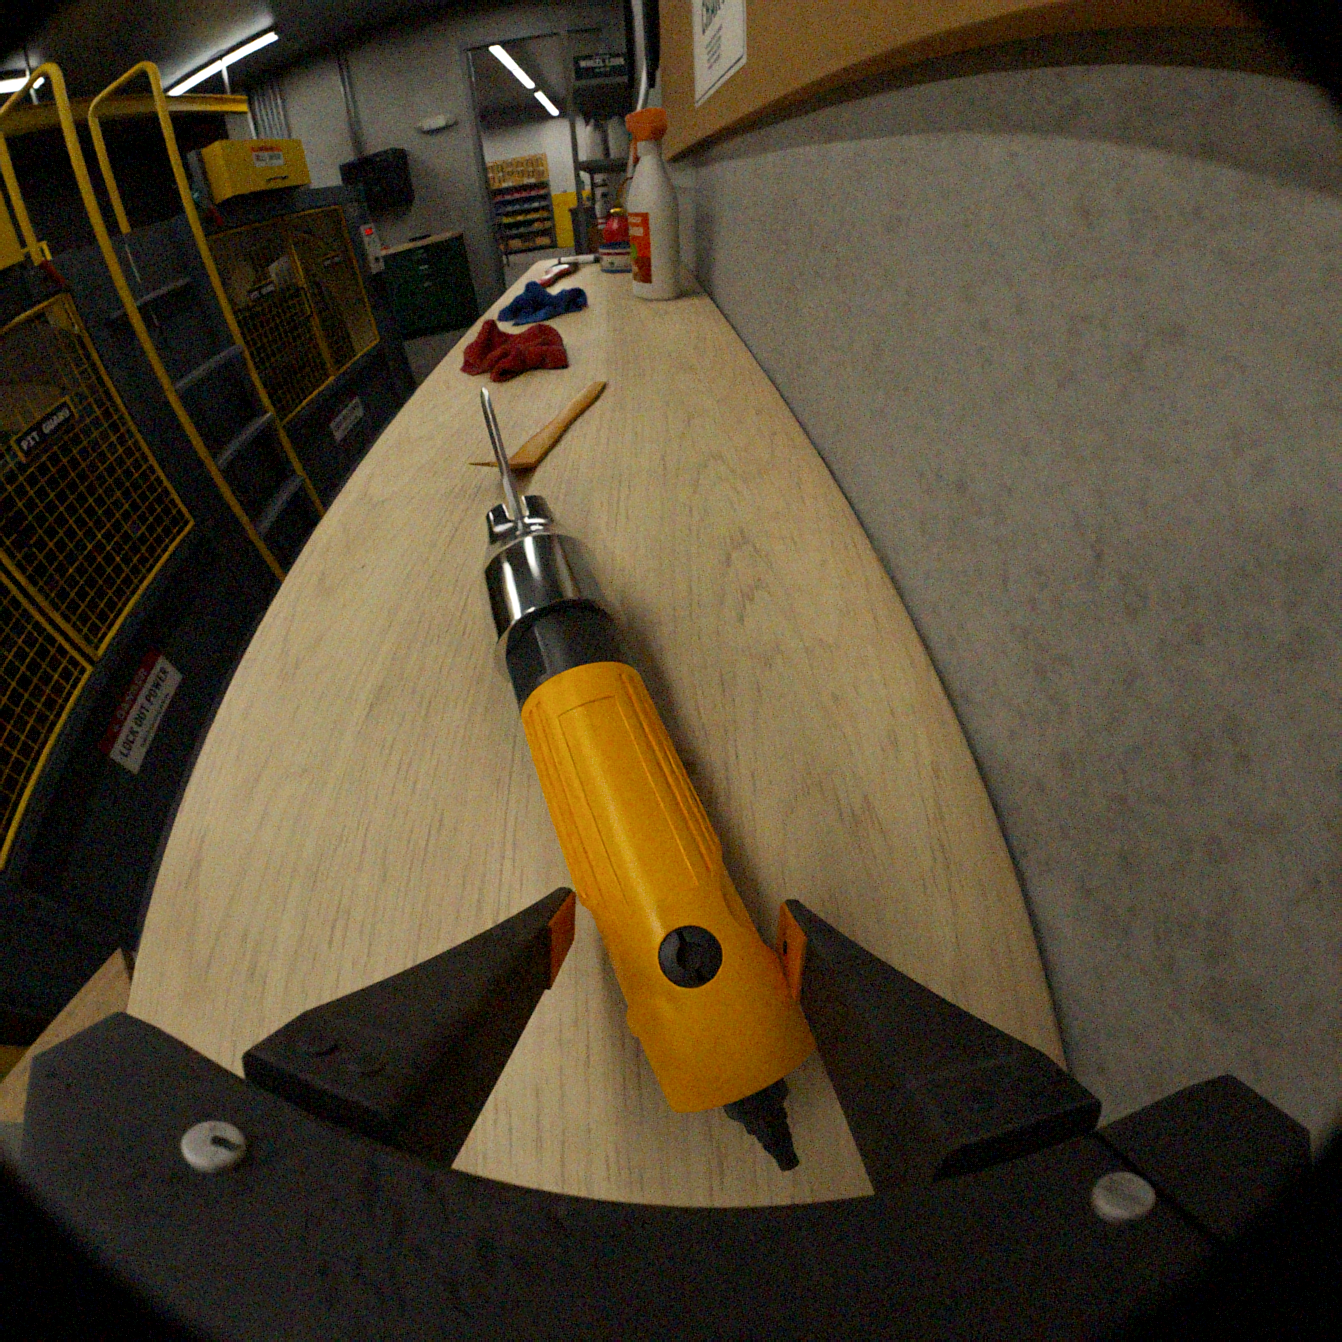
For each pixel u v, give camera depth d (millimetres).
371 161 2665
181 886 125
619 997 115
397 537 261
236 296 1271
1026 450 123
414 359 3405
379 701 186
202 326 1109
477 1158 81
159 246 823
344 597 230
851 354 237
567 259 903
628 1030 108
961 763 155
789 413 338
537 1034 107
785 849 142
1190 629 72
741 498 265
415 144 2810
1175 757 75
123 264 714
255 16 1057
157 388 971
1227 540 60
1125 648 92
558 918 96
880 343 204
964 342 142
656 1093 96
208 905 123
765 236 341
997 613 149
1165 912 69
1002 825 144
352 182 2763
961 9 59
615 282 717
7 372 459
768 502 262
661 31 551
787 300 322
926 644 200
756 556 233
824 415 292
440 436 345
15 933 385
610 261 770
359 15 1597
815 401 304
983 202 108
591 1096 96
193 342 1085
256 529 1392
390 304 2439
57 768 622
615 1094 96
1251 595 55
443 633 209
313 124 2415
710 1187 77
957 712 177
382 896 133
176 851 135
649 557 236
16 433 543
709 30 285
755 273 391
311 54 1899
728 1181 77
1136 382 77
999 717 149
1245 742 56
